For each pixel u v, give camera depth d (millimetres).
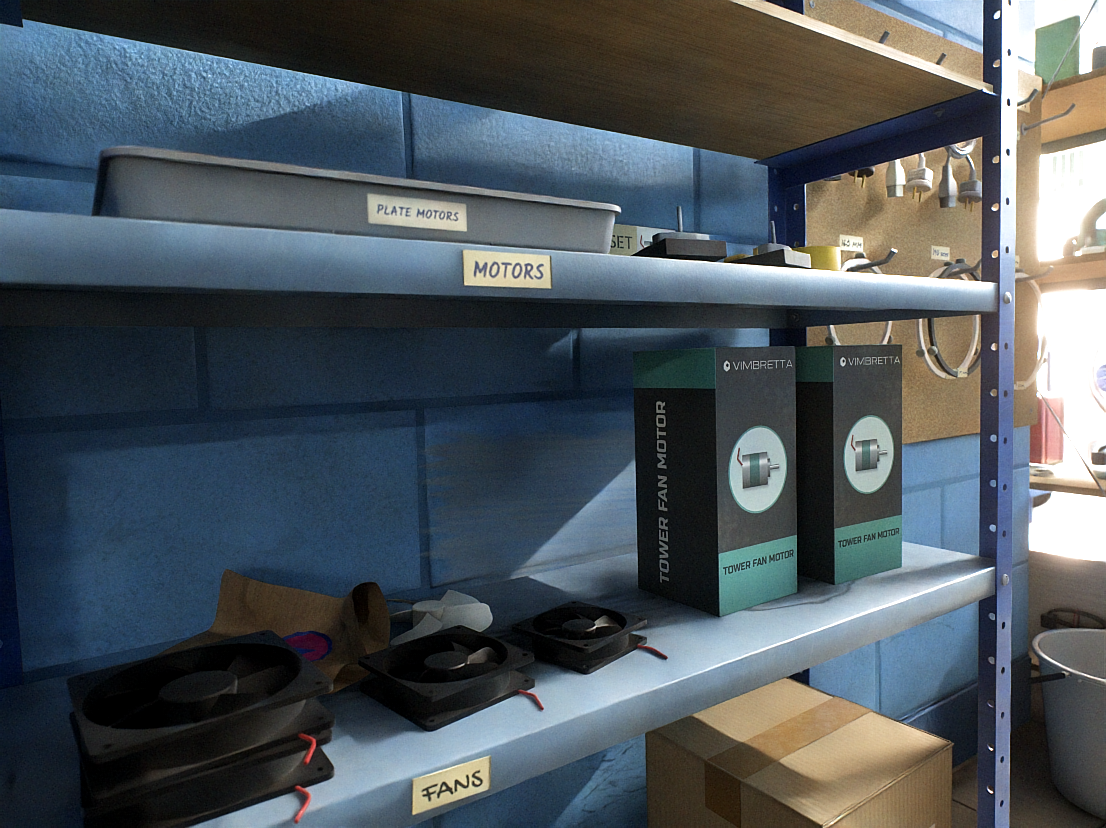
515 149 799
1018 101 1265
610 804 909
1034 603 1561
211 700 415
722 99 736
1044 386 3226
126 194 343
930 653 1308
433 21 552
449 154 756
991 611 816
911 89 725
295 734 406
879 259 1153
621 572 801
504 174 793
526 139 807
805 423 751
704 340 968
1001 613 785
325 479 698
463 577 783
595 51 614
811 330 1067
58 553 583
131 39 566
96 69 584
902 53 656
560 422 846
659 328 924
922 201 1214
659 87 699
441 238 429
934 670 1318
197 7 520
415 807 415
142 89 602
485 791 441
